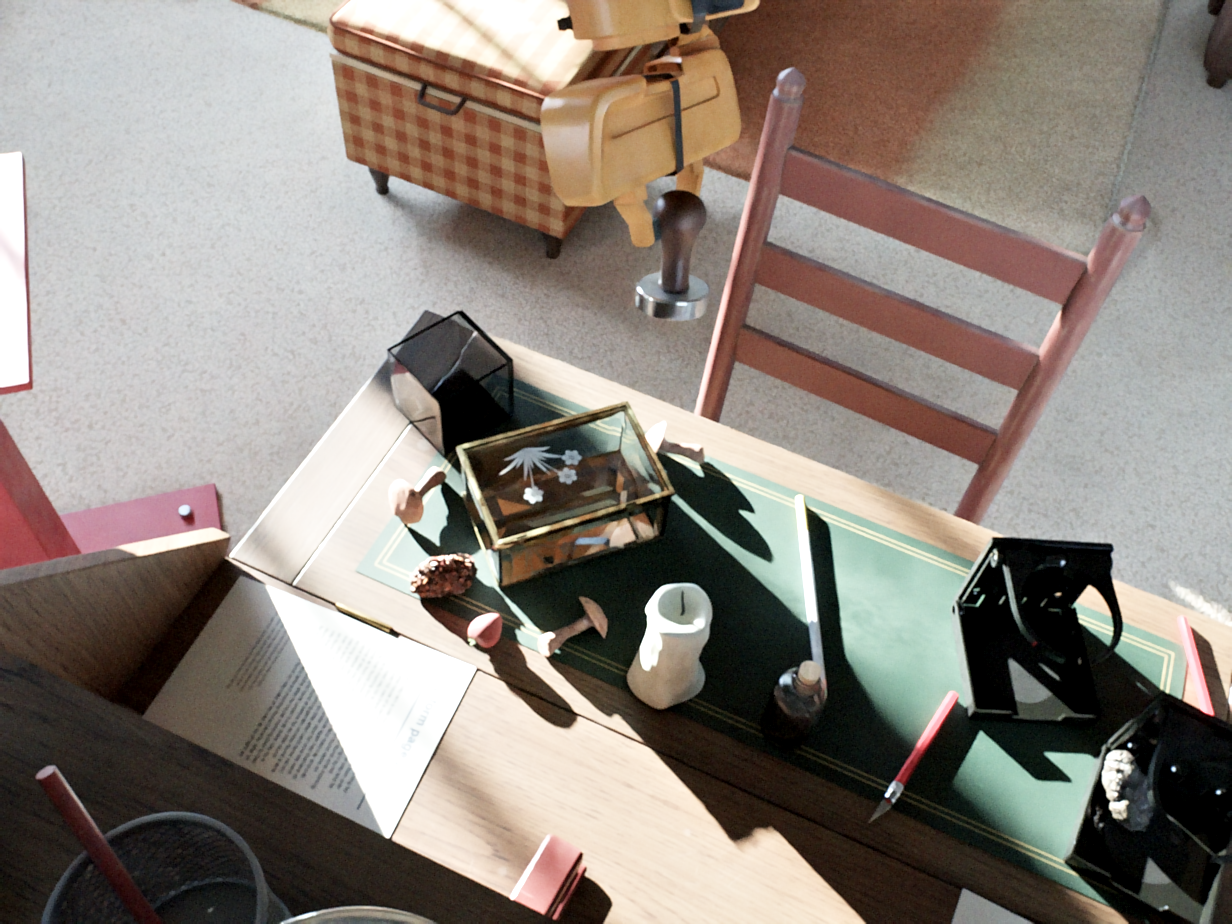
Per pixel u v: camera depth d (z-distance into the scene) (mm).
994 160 2534
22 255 1148
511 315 2149
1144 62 2817
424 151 2123
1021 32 2849
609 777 843
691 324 2173
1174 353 2233
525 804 826
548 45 1968
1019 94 2691
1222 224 2480
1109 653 825
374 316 2120
